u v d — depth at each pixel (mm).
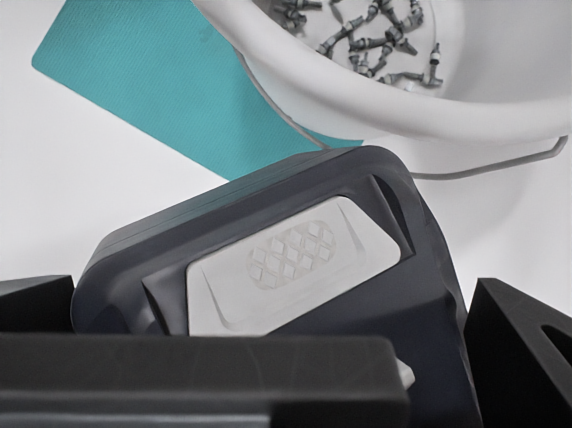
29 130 428
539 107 169
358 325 83
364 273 83
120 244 92
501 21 374
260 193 93
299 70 163
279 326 77
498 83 323
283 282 81
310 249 82
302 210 85
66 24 426
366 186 88
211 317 75
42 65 425
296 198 89
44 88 429
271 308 79
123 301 73
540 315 85
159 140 433
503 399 85
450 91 420
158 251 84
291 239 81
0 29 425
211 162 436
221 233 84
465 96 367
